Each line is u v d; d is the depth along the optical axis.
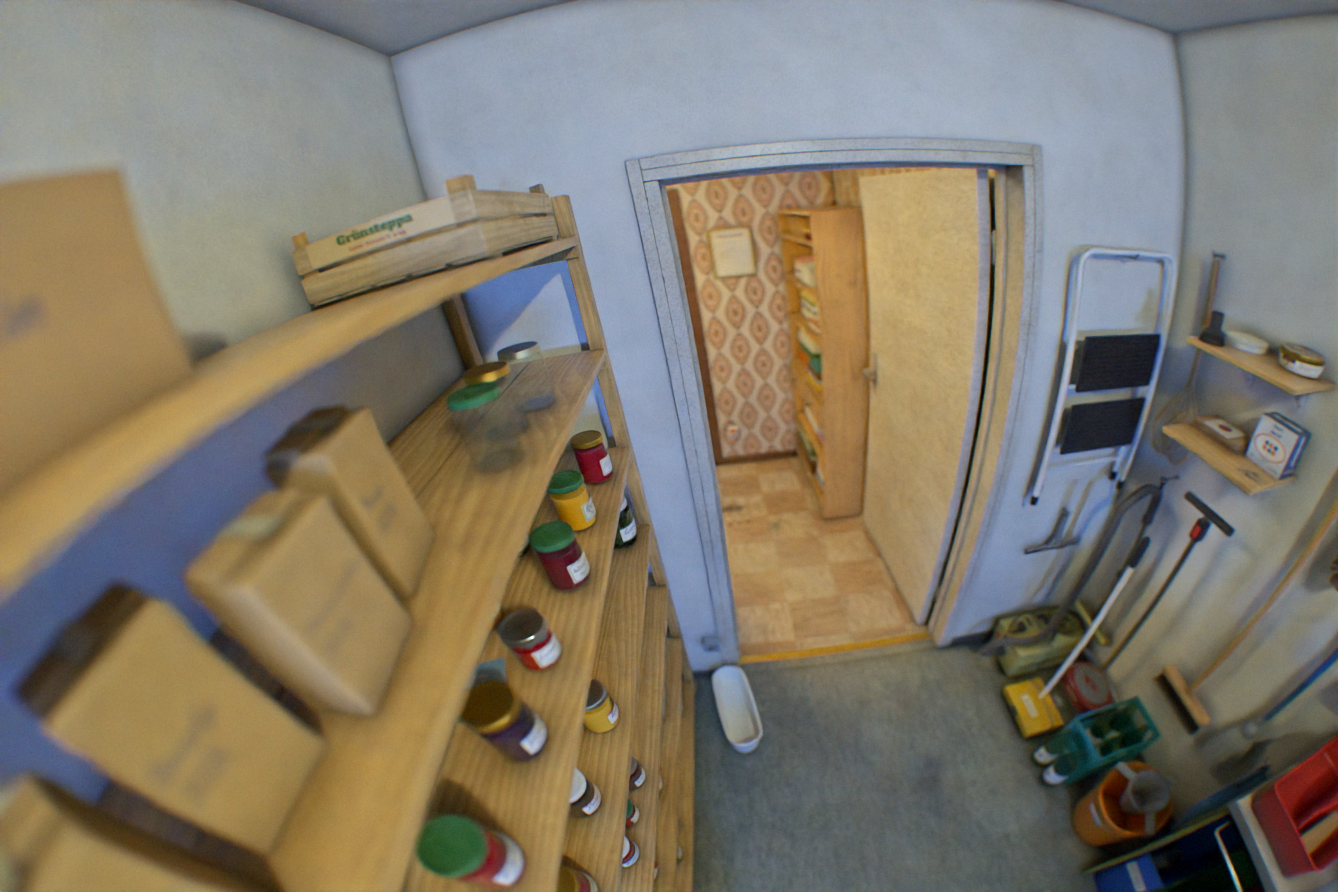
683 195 2.522
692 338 1.225
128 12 0.195
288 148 0.538
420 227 0.536
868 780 1.390
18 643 0.183
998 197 0.973
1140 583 1.222
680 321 1.121
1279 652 0.595
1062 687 1.432
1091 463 1.233
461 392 0.604
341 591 0.304
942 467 1.602
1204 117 0.571
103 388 0.153
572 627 0.710
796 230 2.412
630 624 1.038
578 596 0.771
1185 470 1.013
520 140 0.897
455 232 0.541
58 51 0.143
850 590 2.256
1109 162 0.776
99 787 0.200
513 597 0.789
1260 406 0.704
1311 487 0.553
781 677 1.893
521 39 0.758
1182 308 0.921
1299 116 0.305
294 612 0.255
